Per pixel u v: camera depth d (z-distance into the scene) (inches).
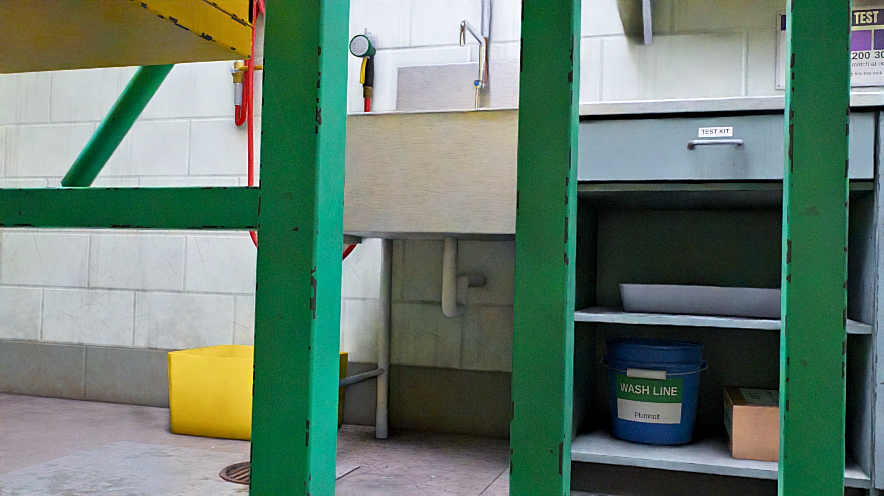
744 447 73.62
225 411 94.61
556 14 23.87
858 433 72.63
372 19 106.48
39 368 120.79
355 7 107.26
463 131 79.32
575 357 80.83
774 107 69.41
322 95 28.80
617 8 97.03
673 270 93.07
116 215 31.55
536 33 24.03
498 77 100.50
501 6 101.31
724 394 85.76
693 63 94.24
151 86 31.98
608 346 83.01
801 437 23.04
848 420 77.61
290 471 28.56
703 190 72.08
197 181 113.68
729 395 80.19
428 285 103.07
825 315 22.95
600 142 74.19
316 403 28.81
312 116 28.72
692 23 94.40
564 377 23.53
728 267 91.31
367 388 105.08
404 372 103.63
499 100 100.38
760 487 71.58
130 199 31.38
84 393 118.24
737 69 92.77
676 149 72.17
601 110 73.78
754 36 92.34
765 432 73.18
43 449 87.24
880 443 66.59
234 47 26.41
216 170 112.82
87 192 31.99
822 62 23.17
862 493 69.16
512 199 77.84
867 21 88.64
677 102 71.81
